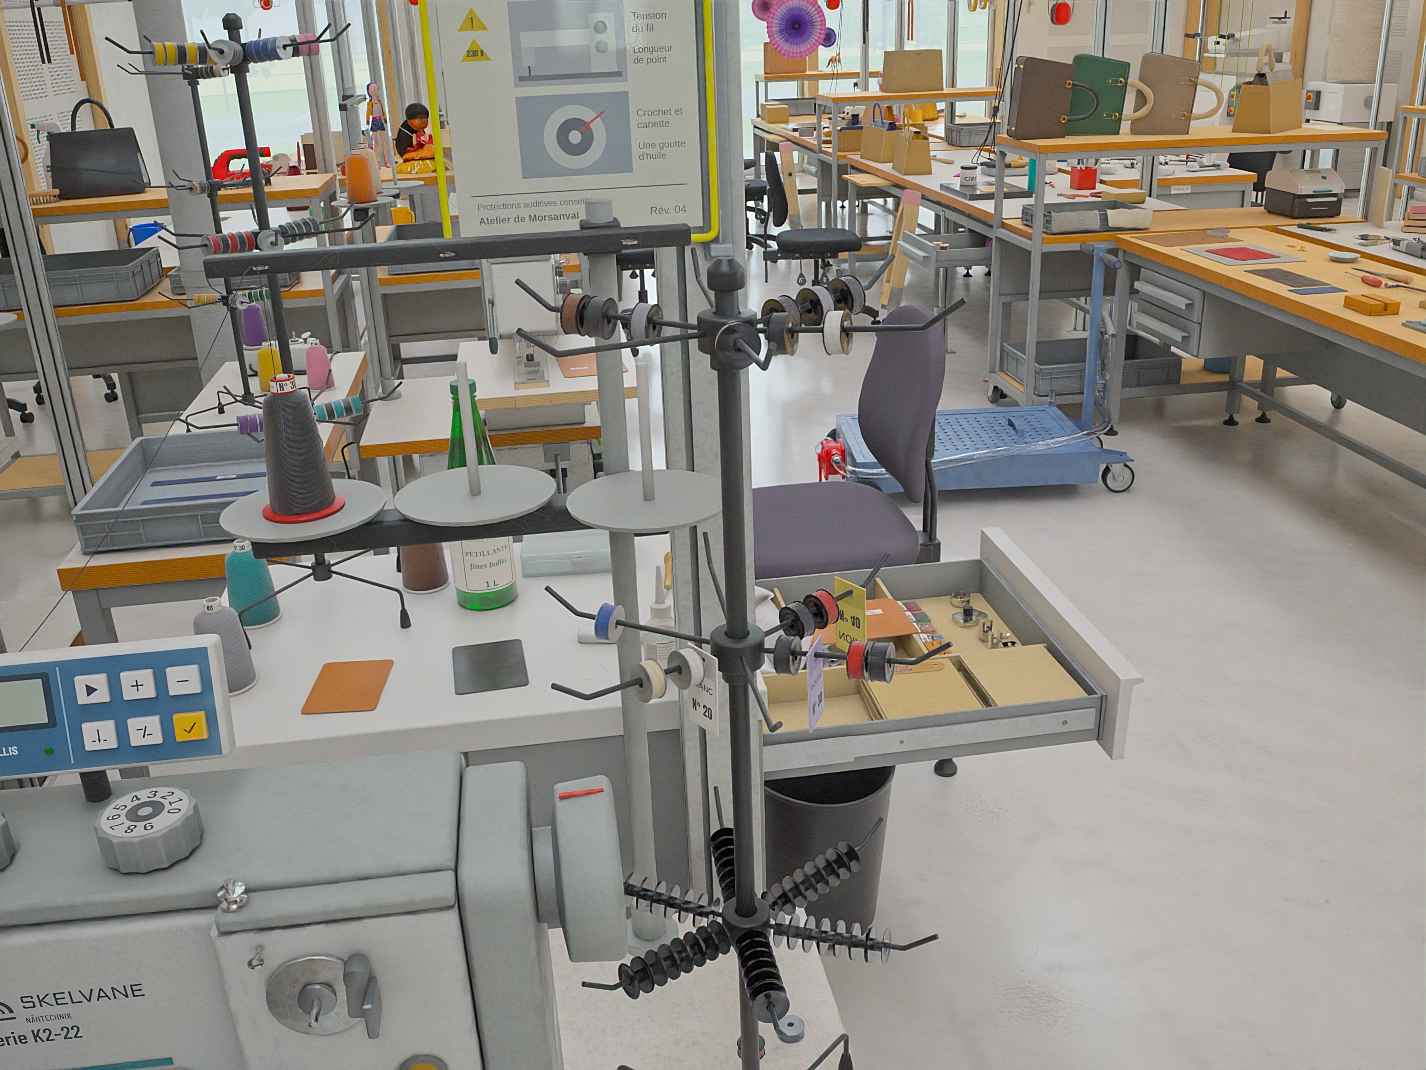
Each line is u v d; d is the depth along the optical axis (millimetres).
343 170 7341
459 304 4783
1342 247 4260
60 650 743
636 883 942
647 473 998
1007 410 4543
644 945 1254
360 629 1605
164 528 1979
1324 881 2341
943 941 2240
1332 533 3861
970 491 4310
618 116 1050
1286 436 4729
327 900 688
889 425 2584
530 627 1593
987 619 1804
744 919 890
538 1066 759
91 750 744
